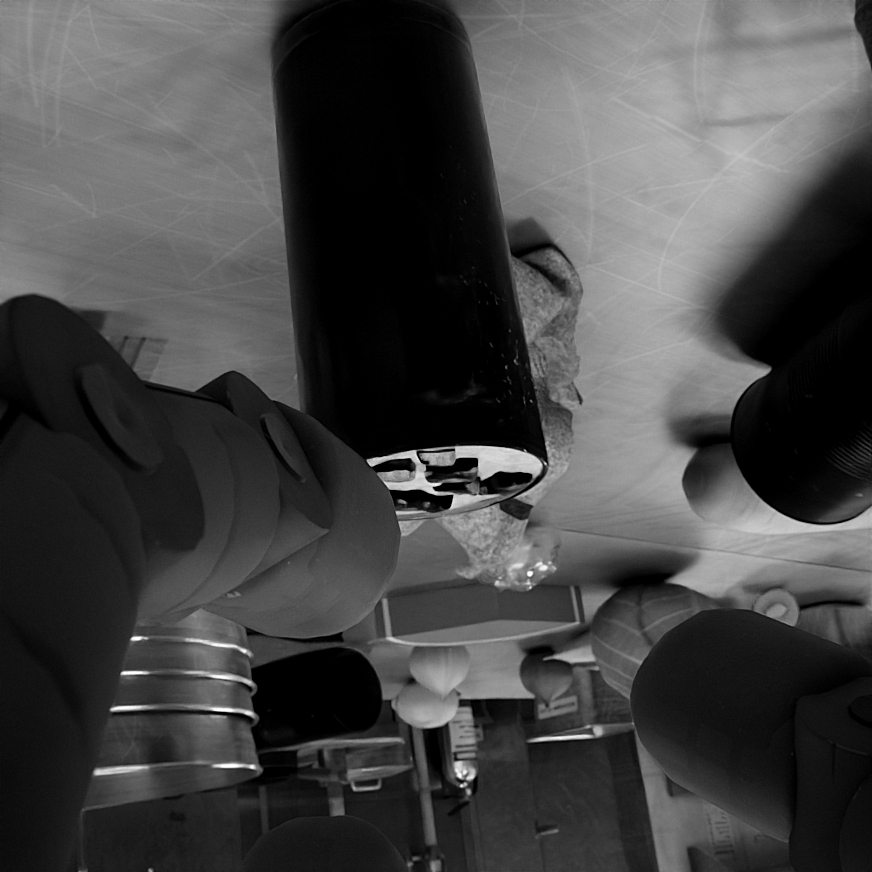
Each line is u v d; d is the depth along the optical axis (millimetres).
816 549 1268
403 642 1246
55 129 423
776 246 583
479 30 402
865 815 125
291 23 387
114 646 66
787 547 1240
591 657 1541
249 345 612
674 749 151
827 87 460
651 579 1306
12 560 59
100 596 65
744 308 648
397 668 1663
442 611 1209
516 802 8481
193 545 84
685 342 683
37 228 483
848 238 585
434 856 4881
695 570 1291
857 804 126
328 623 143
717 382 751
